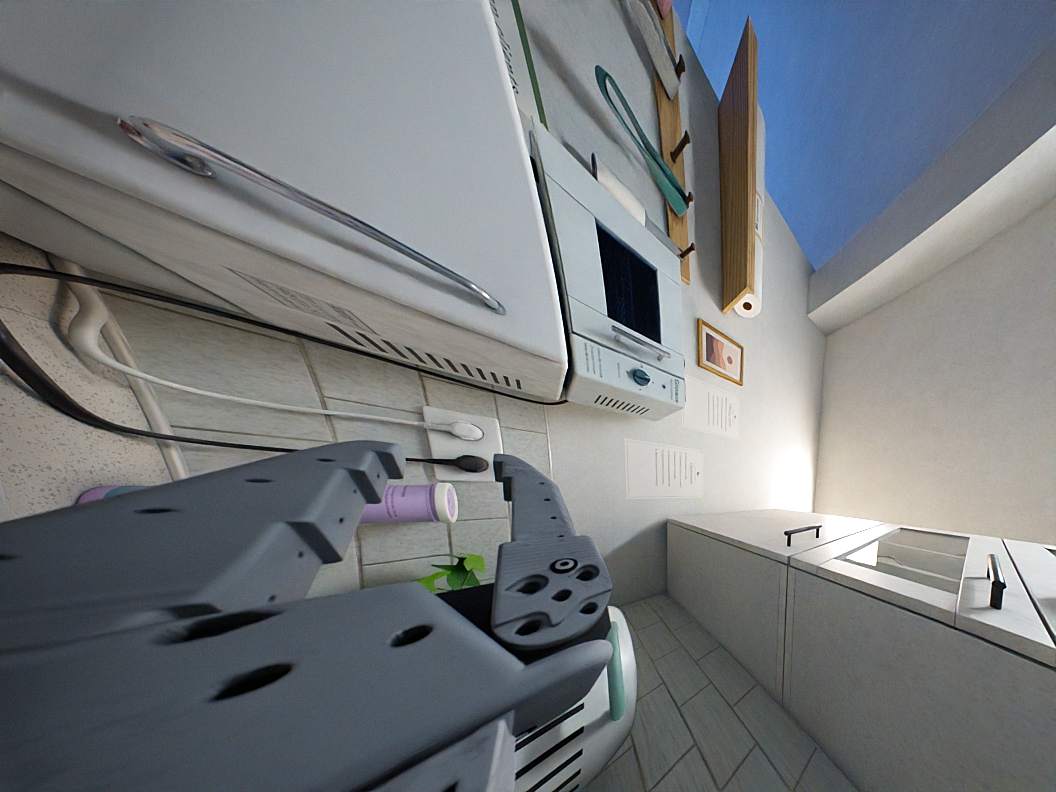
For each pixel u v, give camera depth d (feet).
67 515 0.173
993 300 3.351
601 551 2.359
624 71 2.333
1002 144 2.829
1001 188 2.945
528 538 0.241
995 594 0.884
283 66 0.940
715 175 2.944
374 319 1.165
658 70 2.412
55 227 1.044
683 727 1.358
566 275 1.414
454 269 1.078
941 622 0.877
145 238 0.991
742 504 3.723
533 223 1.218
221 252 0.974
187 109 0.872
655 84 2.465
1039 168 2.858
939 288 3.730
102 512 0.176
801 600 1.319
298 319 1.276
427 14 1.092
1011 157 2.779
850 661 1.123
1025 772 0.768
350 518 0.231
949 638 0.848
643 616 2.380
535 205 1.227
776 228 3.713
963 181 3.003
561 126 2.054
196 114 0.876
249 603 0.176
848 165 4.718
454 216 1.085
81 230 1.033
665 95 2.507
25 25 0.811
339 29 0.994
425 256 0.974
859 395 4.605
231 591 0.167
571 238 1.429
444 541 1.719
